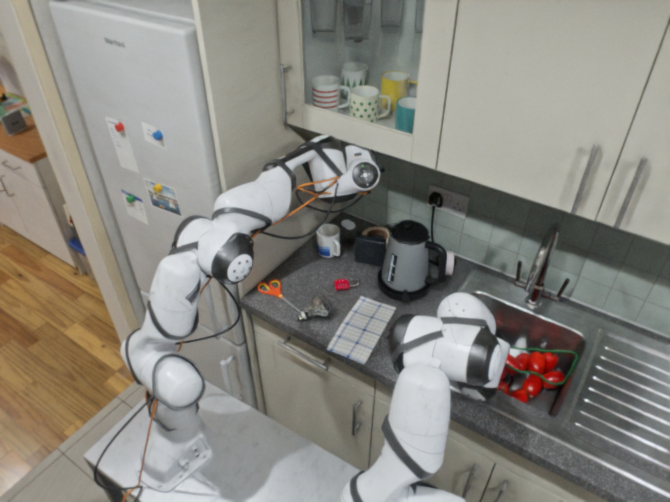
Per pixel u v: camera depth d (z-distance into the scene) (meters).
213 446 1.485
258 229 1.303
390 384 1.499
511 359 1.647
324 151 1.378
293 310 1.693
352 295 1.744
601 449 1.309
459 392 1.447
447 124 1.275
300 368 1.828
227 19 1.251
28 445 2.323
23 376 2.616
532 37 1.057
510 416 1.384
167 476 1.380
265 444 1.489
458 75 1.191
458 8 1.111
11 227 3.431
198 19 1.187
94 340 2.798
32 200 2.953
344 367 1.663
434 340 0.980
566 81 1.066
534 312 1.675
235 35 1.292
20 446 2.319
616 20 0.957
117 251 2.131
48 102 1.658
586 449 1.309
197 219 1.237
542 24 1.033
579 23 0.995
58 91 1.682
